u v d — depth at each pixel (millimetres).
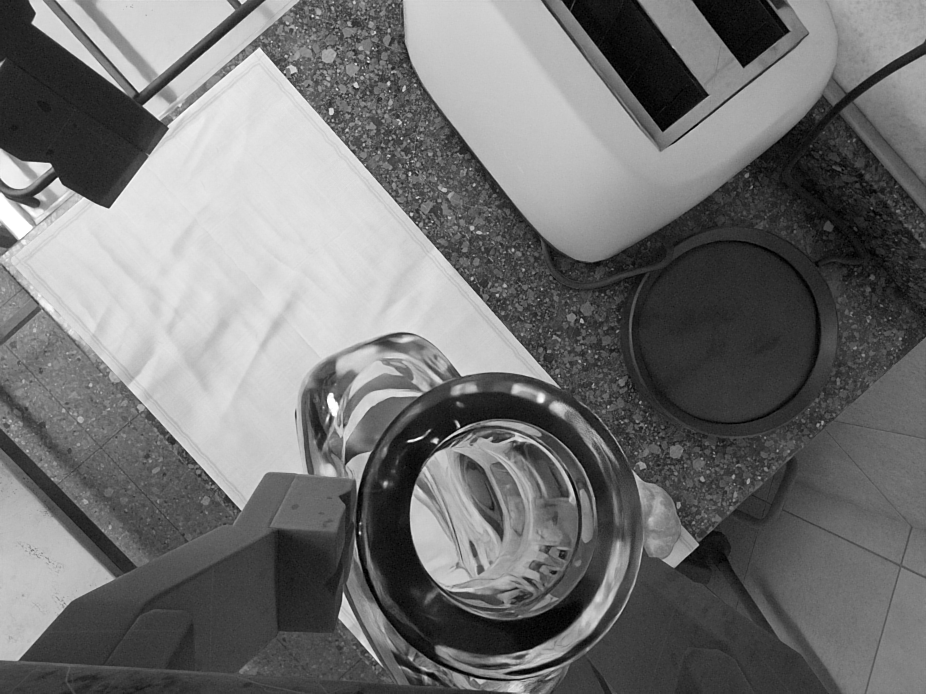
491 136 418
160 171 485
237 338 488
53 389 1360
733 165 316
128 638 58
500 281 498
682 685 61
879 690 878
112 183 78
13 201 520
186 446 487
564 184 368
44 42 68
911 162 447
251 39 526
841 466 946
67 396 1362
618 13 324
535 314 499
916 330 513
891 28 388
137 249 485
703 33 309
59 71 70
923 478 769
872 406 740
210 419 488
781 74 311
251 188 488
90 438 1364
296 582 82
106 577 594
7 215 518
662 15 308
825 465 995
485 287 498
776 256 493
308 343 491
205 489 1375
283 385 490
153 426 487
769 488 1253
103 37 528
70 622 59
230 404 489
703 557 1184
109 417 1366
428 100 495
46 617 592
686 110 333
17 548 591
